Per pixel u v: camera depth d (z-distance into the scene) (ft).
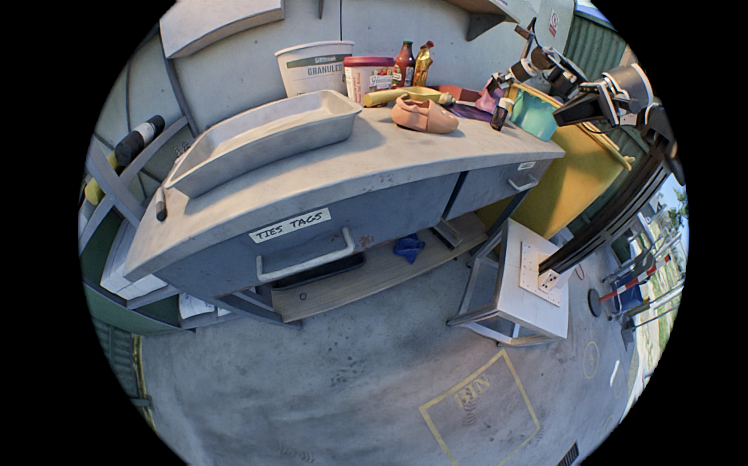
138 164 0.372
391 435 1.520
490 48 1.633
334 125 0.611
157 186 1.138
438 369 2.245
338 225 0.790
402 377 2.177
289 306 2.069
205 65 0.683
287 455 0.993
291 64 0.828
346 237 0.788
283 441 1.181
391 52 1.539
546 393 1.545
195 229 0.403
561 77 0.553
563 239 3.993
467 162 0.744
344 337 2.541
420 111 0.731
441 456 1.174
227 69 0.893
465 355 2.364
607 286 2.784
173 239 0.365
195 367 1.508
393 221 0.959
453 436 1.427
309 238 0.771
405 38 1.403
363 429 1.578
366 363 2.303
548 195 1.945
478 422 1.534
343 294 2.248
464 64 1.878
